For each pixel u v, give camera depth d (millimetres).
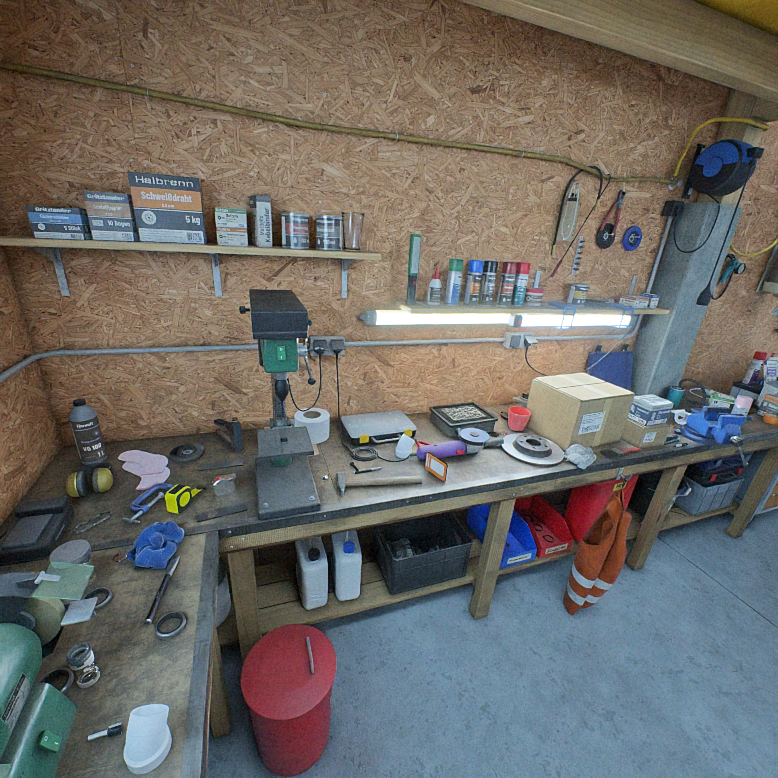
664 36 1317
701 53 1387
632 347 2402
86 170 1243
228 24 1219
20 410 1274
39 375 1406
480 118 1583
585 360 2311
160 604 929
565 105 1677
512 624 1898
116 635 851
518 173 1728
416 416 2010
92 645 826
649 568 2288
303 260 1573
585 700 1589
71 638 836
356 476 1480
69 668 779
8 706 559
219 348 1573
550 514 2210
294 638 1342
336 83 1376
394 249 1678
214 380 1641
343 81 1380
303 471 1428
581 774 1357
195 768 647
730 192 1918
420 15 1377
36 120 1158
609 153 1836
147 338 1494
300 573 1619
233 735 1404
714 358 2726
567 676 1677
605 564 1876
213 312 1537
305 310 1061
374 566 1908
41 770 605
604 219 1959
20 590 667
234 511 1248
